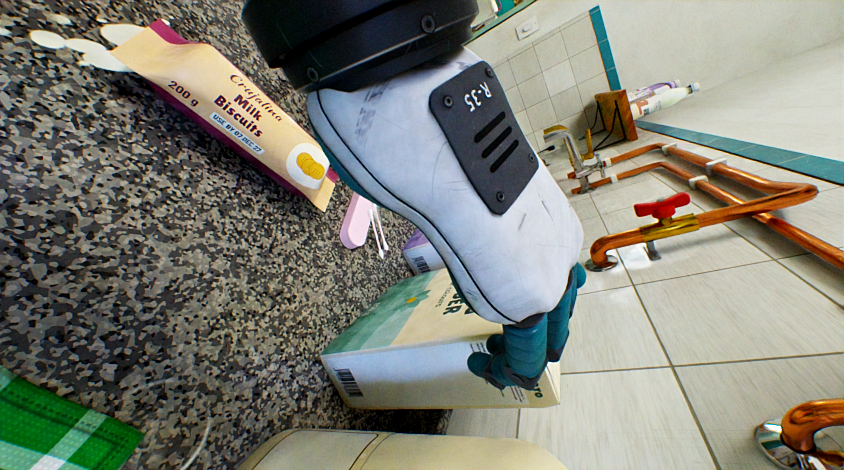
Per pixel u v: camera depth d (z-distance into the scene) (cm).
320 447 19.6
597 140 147.1
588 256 53.2
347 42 6.5
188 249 22.4
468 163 8.3
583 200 79.8
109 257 18.5
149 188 21.4
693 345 29.4
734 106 101.2
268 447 21.7
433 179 8.2
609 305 39.7
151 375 18.7
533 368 12.1
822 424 17.5
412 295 34.7
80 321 16.7
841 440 18.7
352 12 5.9
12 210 15.7
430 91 7.6
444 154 8.0
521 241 9.2
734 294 32.6
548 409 30.0
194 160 24.6
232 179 26.9
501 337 18.2
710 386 25.3
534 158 10.3
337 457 18.0
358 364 27.4
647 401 26.5
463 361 22.6
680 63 149.2
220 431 21.0
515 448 14.6
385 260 43.3
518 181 9.4
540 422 29.1
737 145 67.9
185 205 23.1
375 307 36.1
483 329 21.7
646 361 30.1
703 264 38.9
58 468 14.5
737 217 39.7
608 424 26.2
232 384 22.4
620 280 43.4
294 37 6.4
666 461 22.0
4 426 13.6
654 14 145.0
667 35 146.5
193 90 21.6
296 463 18.9
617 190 75.8
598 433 25.9
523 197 9.6
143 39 21.2
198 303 22.0
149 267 20.1
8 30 17.2
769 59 137.6
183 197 23.1
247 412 22.8
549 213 10.4
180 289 21.3
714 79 147.2
